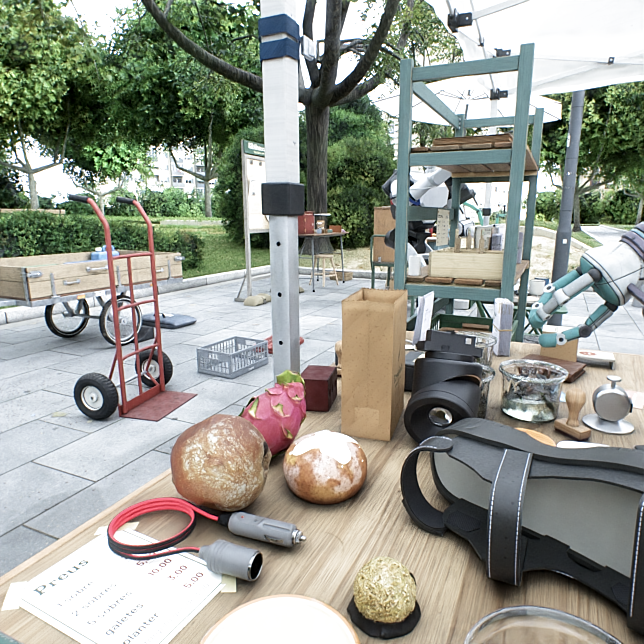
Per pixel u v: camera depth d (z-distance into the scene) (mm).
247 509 502
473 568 420
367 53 7882
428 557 433
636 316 5182
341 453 517
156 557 421
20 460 2094
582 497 416
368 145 10987
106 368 3346
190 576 408
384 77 9872
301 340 3993
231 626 343
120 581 402
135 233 6890
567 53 3220
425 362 625
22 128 25298
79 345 3925
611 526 403
